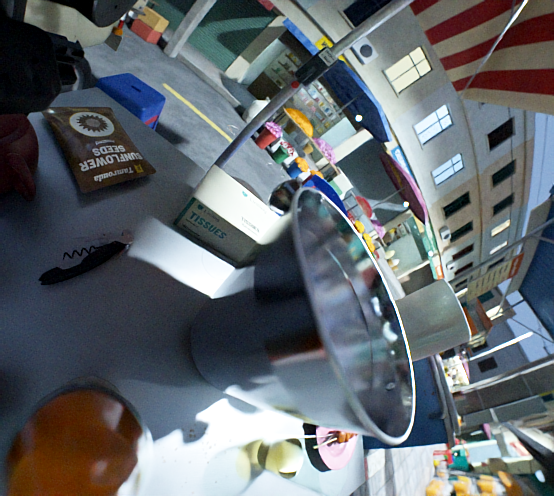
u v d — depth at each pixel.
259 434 0.186
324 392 0.062
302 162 3.356
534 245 0.696
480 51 0.556
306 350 0.066
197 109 2.179
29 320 0.089
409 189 4.932
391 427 0.078
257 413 0.205
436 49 0.731
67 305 0.122
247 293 0.105
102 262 0.167
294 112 3.151
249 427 0.185
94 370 0.114
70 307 0.123
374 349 0.179
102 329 0.139
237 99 3.537
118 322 0.154
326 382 0.060
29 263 0.105
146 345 0.164
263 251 0.108
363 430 0.057
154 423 0.124
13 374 0.063
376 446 0.586
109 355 0.131
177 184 0.316
